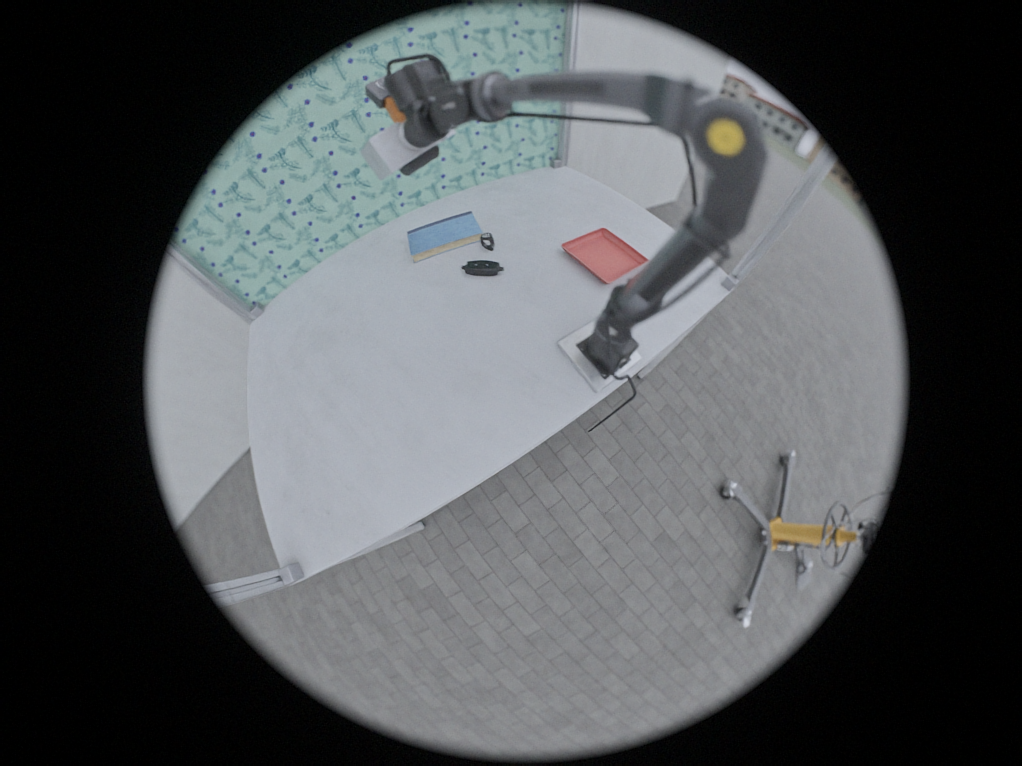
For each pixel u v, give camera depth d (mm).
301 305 582
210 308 537
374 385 474
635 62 668
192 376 592
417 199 715
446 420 446
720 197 133
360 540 352
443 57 330
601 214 704
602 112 949
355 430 436
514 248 626
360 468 407
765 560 798
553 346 503
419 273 598
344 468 405
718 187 126
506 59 400
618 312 287
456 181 739
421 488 397
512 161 776
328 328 539
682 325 527
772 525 878
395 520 372
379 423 442
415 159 277
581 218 690
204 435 788
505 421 445
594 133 1072
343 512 371
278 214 435
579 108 881
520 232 656
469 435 435
